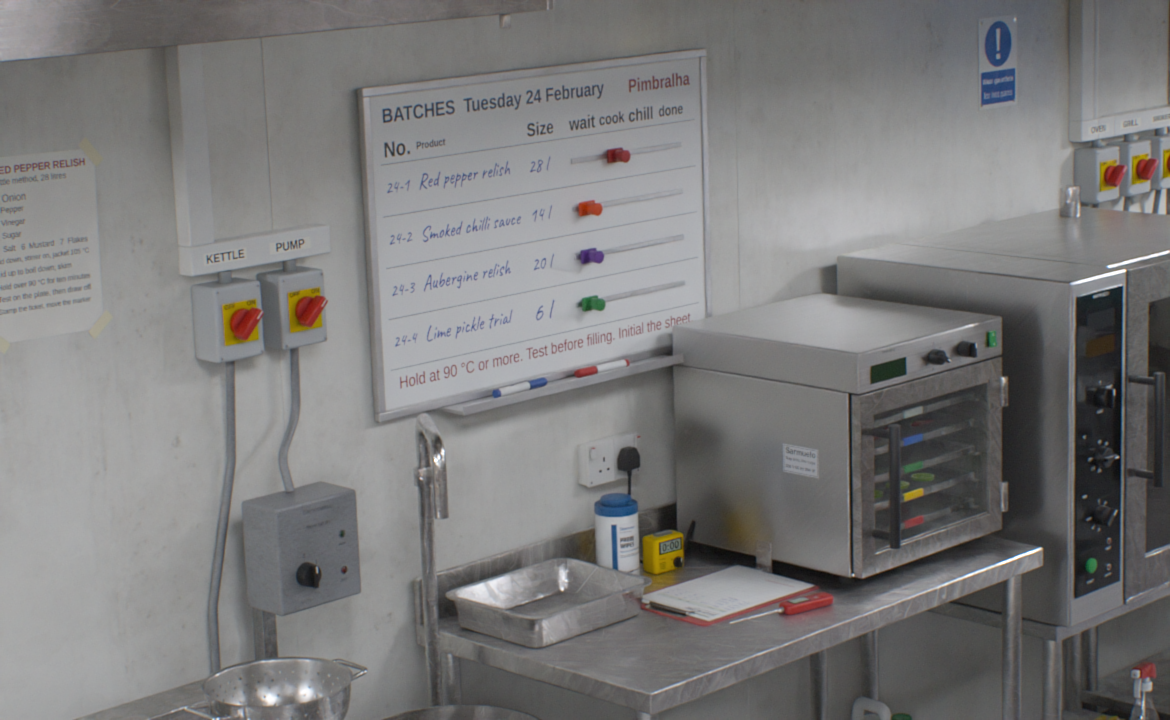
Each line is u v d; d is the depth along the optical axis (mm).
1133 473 5227
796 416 4852
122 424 4190
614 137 4915
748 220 5256
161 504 4267
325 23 3186
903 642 5826
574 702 5057
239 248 4268
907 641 5837
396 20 3269
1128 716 6564
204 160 4195
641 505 5128
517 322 4788
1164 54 6309
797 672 5559
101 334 4138
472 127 4644
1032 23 5891
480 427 4778
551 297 4845
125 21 2972
